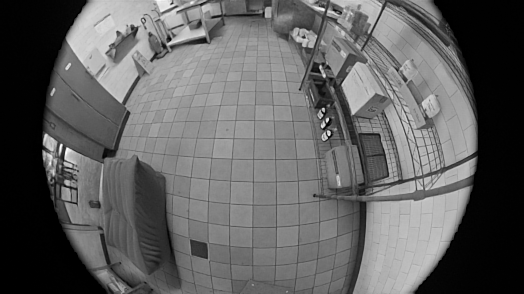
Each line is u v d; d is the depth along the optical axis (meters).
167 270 0.563
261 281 0.627
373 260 0.427
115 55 0.886
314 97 1.077
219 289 0.553
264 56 1.725
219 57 1.733
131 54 1.256
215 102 1.348
